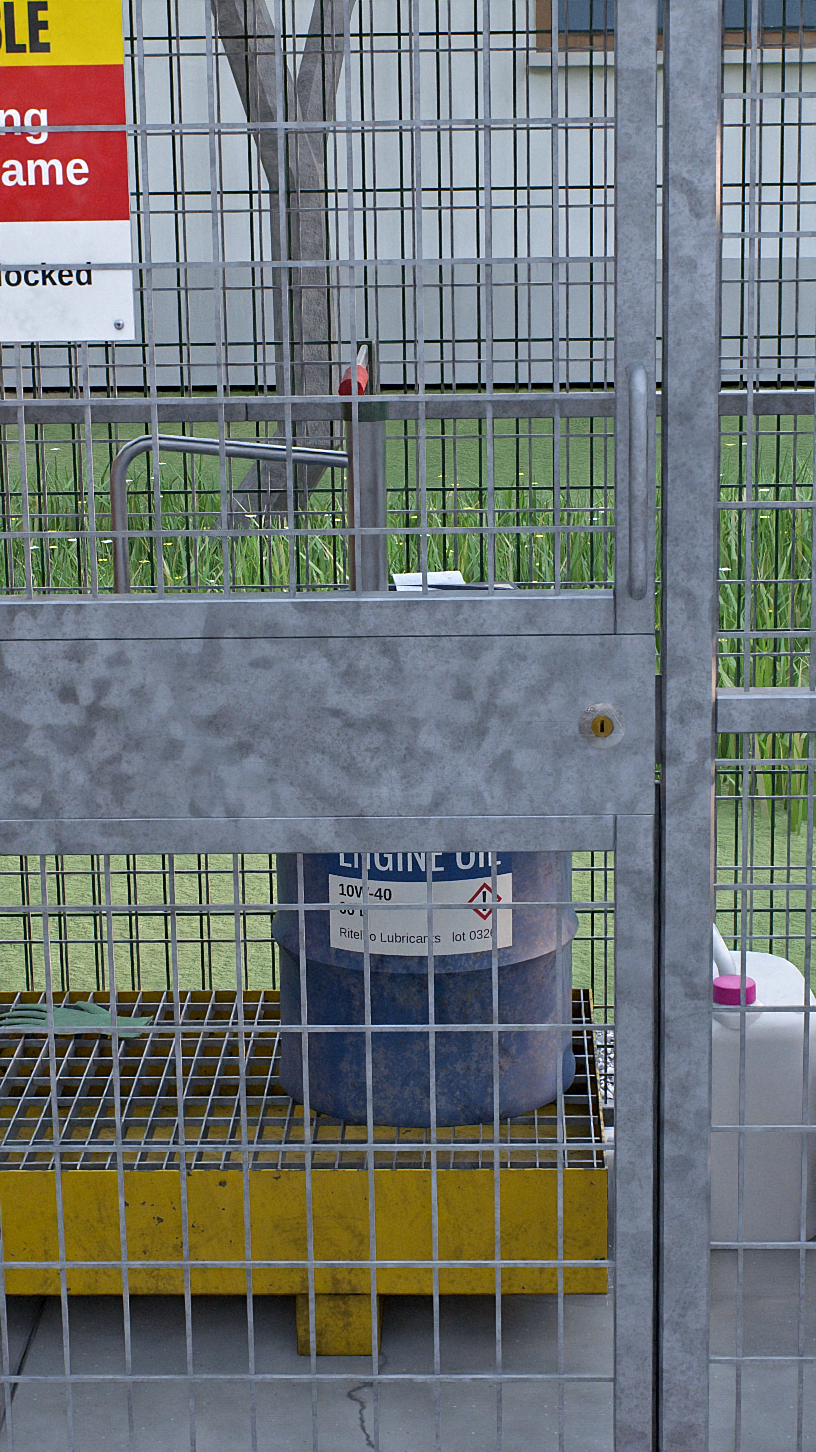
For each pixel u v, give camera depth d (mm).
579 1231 3454
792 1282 3706
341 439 3883
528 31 3751
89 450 2189
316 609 2203
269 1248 3472
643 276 2135
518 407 3856
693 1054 2284
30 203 2143
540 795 2233
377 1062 3562
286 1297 3688
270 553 3928
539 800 2234
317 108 8087
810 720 2221
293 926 3610
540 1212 3450
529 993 3582
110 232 2146
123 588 3549
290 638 2209
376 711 2221
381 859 3495
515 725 2220
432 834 2243
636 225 2126
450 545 7086
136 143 3860
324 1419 3372
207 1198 3459
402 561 7059
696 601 2197
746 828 2257
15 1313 3656
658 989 2305
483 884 3511
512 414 3859
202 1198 3459
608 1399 3408
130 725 2230
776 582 3912
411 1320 3618
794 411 3846
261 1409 3398
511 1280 3472
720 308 3830
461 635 2205
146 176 2139
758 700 2219
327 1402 3413
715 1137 3760
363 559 3518
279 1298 3685
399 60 3824
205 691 2221
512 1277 3471
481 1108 3578
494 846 2244
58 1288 3493
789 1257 3778
